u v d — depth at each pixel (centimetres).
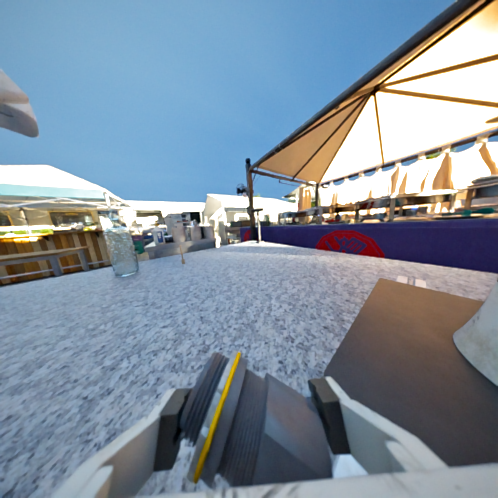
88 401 13.9
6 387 15.9
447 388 9.7
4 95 19.5
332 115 192.2
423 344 13.0
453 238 75.8
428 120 188.3
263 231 230.9
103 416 12.7
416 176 241.4
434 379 10.3
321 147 244.9
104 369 17.1
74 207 462.0
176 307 29.4
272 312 25.3
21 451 11.0
